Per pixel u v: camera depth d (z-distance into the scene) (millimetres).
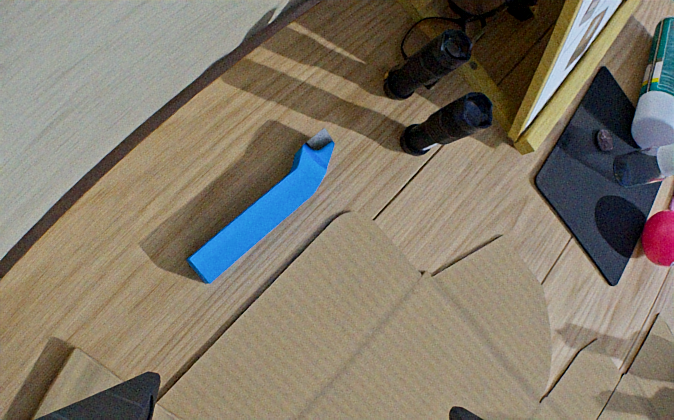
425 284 394
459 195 418
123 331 312
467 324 404
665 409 501
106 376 293
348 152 386
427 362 387
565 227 461
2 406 272
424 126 369
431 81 359
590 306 464
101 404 115
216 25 280
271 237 357
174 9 208
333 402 356
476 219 422
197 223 339
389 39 412
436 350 391
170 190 335
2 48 118
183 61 292
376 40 407
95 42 171
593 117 490
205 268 318
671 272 526
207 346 332
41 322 291
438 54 326
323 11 392
